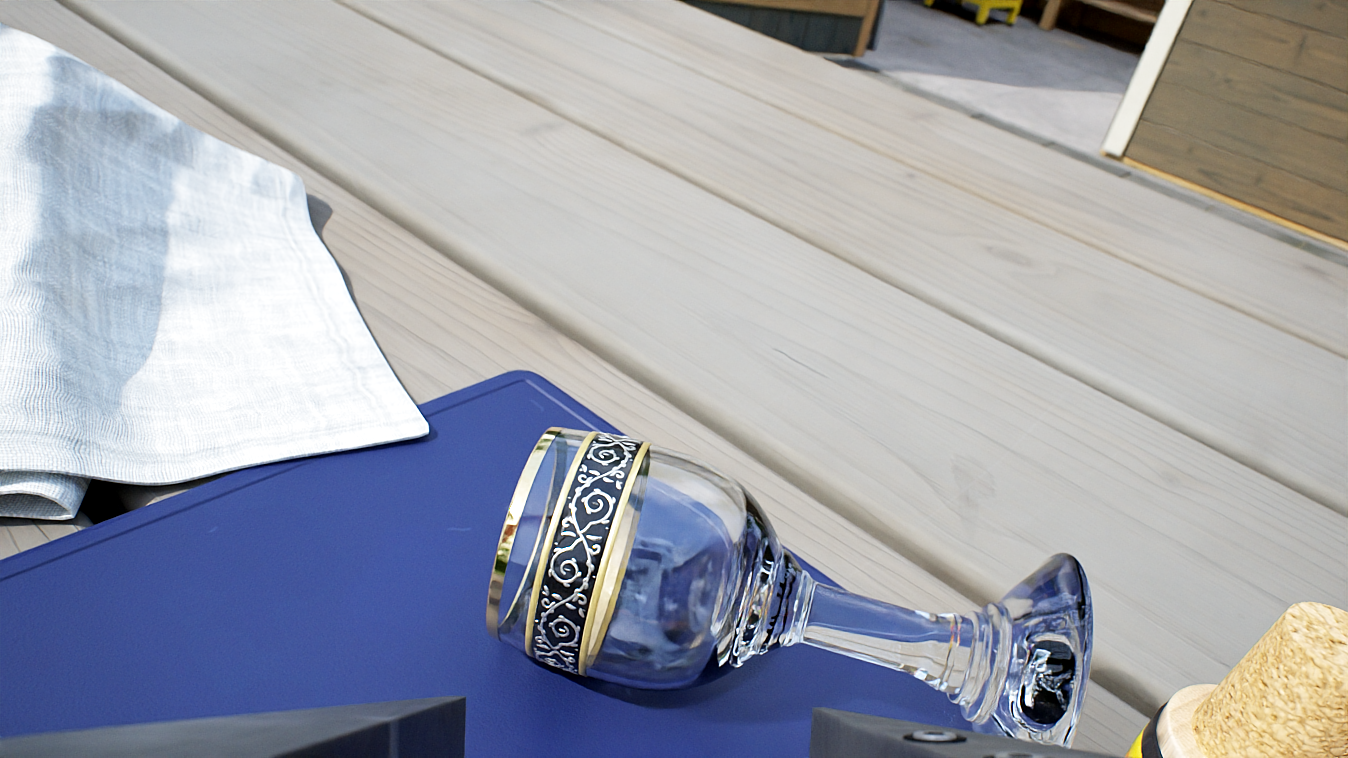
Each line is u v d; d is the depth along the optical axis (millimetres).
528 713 193
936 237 463
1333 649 149
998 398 345
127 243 281
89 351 244
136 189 294
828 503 285
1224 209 3426
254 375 266
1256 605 275
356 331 293
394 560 219
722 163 489
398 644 200
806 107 606
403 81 495
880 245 441
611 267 369
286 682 187
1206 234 555
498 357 301
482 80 522
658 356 322
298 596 205
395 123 446
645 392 302
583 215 403
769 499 270
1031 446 322
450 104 481
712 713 202
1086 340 400
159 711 177
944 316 392
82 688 178
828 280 398
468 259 359
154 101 411
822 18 3993
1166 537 294
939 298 409
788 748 198
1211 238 550
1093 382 377
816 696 211
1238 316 457
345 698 187
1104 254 491
